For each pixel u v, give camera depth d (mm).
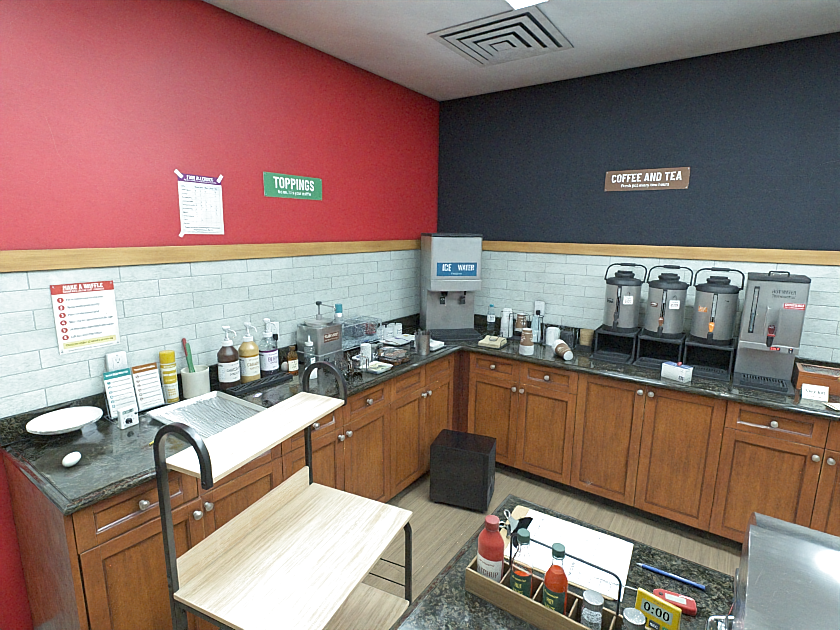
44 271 1720
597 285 3199
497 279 3641
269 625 1124
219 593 1220
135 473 1495
